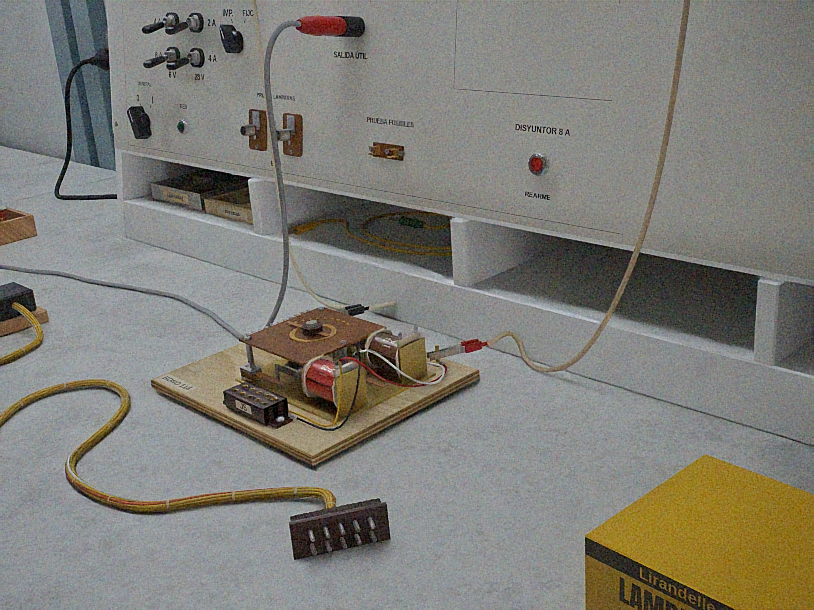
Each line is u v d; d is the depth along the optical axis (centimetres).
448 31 87.5
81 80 176.5
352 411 77.3
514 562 60.1
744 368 72.9
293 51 102.7
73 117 180.3
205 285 112.7
